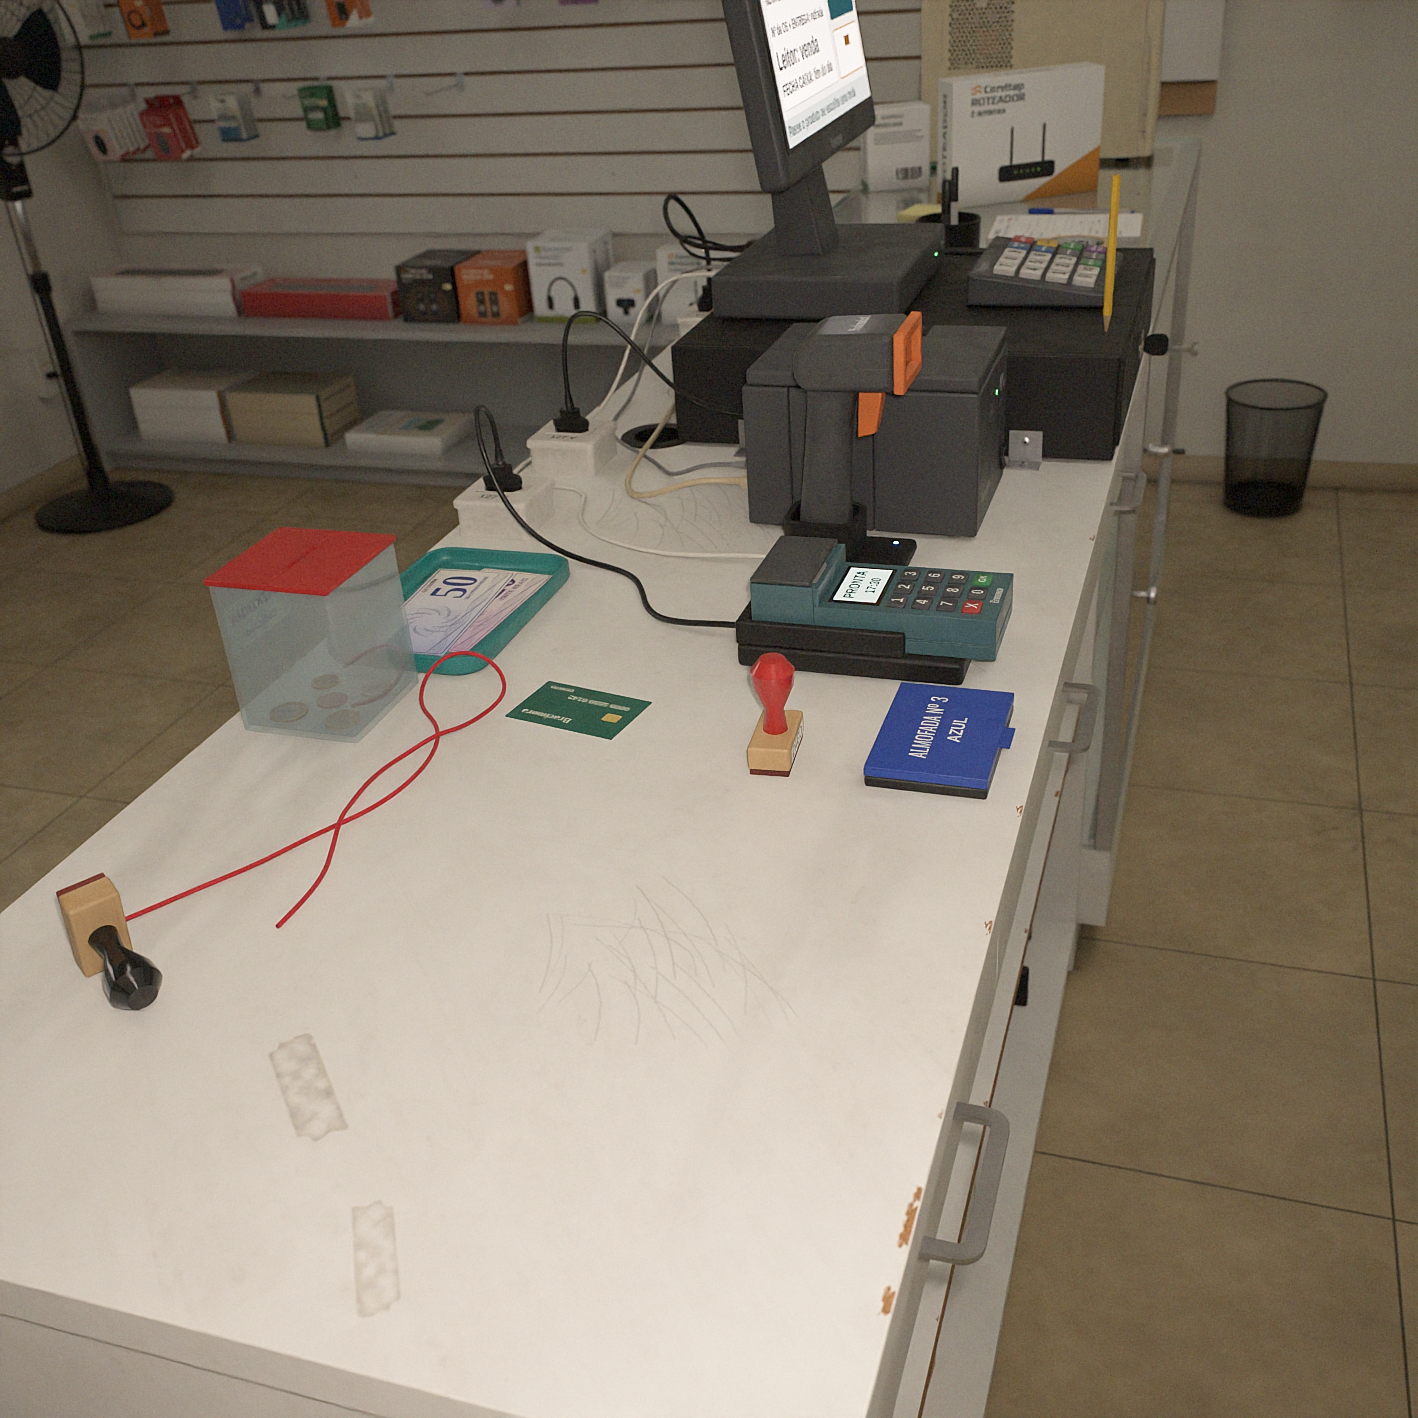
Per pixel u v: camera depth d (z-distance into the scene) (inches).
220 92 163.16
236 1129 27.49
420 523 155.26
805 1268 23.89
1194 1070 79.13
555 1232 24.87
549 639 44.33
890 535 49.34
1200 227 139.16
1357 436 143.75
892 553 46.70
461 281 154.04
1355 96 130.22
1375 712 109.41
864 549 47.12
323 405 167.43
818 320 58.24
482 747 39.04
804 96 55.18
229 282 163.86
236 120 156.98
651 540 50.38
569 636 44.42
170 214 172.55
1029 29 99.67
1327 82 130.37
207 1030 29.96
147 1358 25.02
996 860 33.12
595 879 33.54
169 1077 28.84
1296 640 119.85
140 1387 25.58
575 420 56.41
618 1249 24.48
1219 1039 81.03
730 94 146.07
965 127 90.87
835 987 29.77
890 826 34.56
